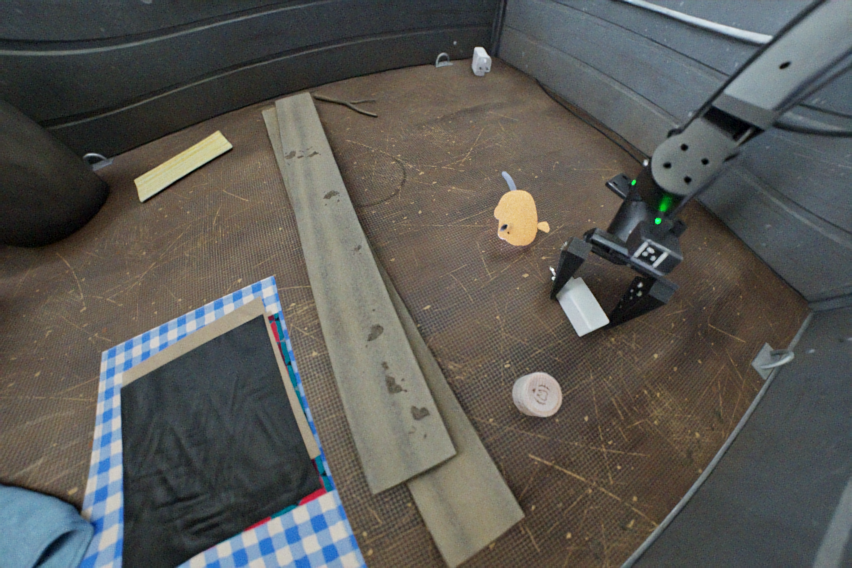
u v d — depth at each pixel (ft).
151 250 1.288
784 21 0.981
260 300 1.151
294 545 0.711
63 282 1.163
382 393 0.850
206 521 0.709
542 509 0.789
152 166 1.692
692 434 0.893
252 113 2.040
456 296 1.197
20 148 1.064
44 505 0.683
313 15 1.791
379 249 1.318
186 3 1.359
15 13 1.148
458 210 1.469
